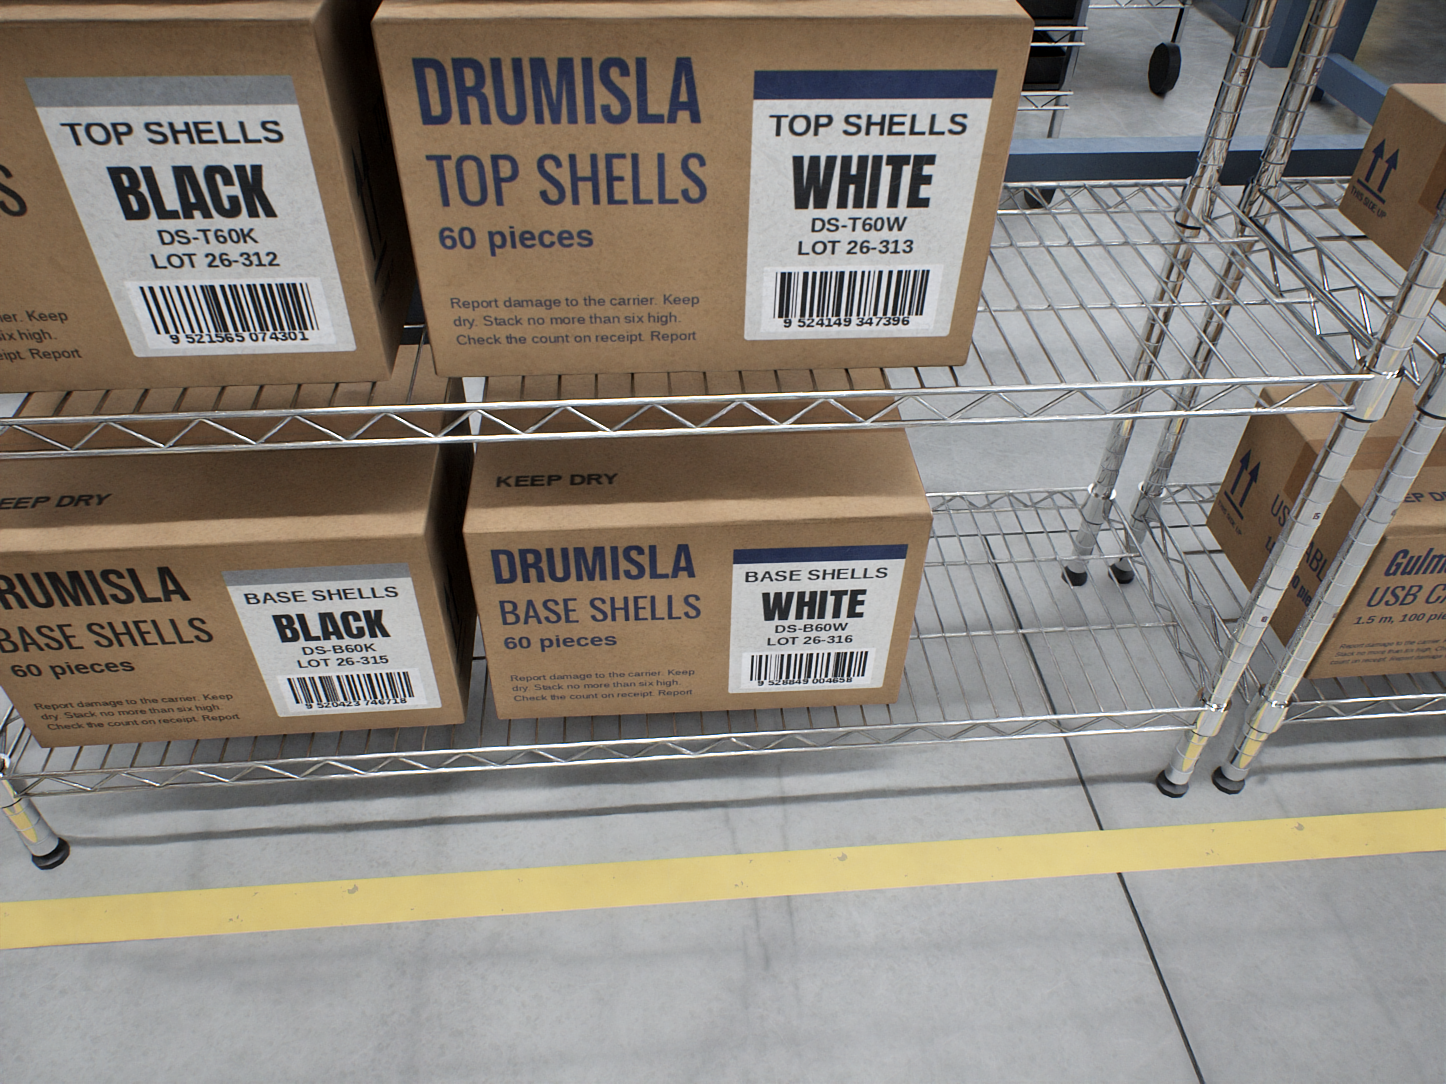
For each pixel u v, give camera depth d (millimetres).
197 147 672
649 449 992
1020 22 663
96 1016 997
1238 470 1235
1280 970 1053
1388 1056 994
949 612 1405
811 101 685
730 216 733
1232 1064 986
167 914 1072
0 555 873
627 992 1024
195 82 647
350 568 916
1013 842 1152
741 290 771
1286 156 1066
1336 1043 1002
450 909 1082
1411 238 948
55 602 911
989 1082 970
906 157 714
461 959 1045
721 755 1083
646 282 761
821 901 1098
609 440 1000
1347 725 1280
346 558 908
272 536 894
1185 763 1165
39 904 1077
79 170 675
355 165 718
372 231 758
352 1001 1012
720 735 1064
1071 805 1189
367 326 765
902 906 1095
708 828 1158
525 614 974
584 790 1191
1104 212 1041
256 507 920
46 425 1000
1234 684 1078
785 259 757
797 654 1034
